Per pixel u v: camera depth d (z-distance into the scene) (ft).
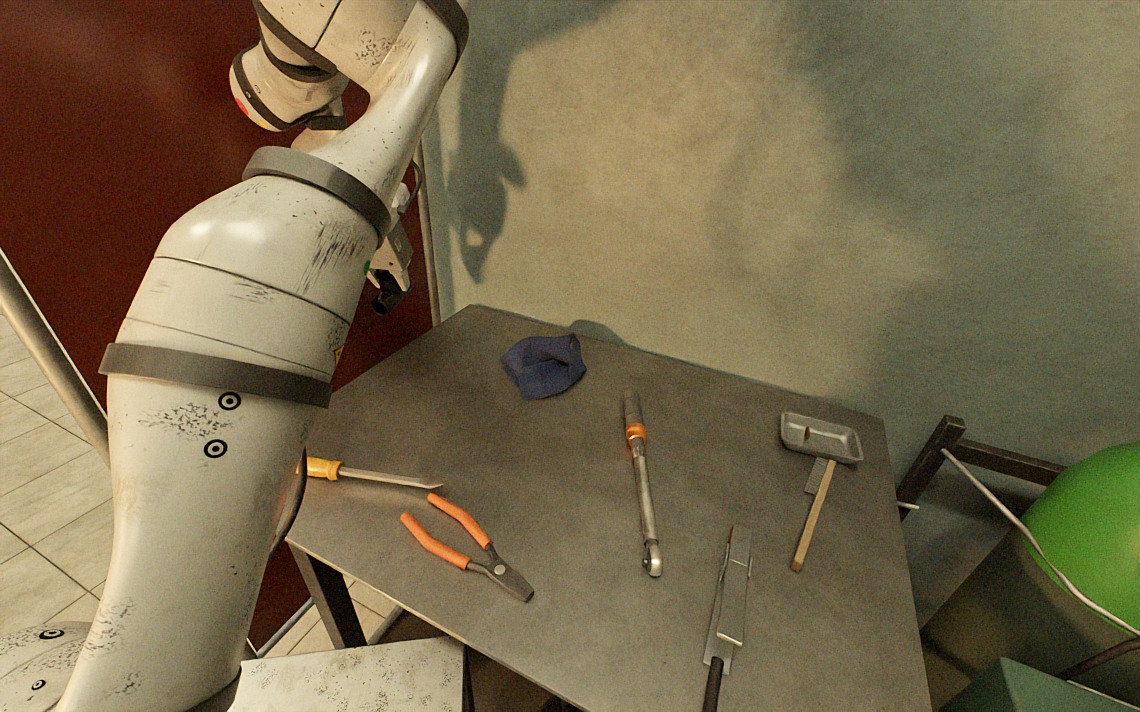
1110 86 1.629
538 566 1.652
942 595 2.890
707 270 2.547
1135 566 1.572
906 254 2.121
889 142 1.958
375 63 0.901
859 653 1.461
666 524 1.830
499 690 2.887
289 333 0.725
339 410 2.294
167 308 0.661
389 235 2.201
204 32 1.673
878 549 1.785
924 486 2.385
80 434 5.678
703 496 1.959
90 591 4.110
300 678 1.600
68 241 1.500
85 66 1.428
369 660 1.658
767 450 2.215
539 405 2.408
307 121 1.757
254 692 1.559
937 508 2.635
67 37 1.378
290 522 1.135
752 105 2.101
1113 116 1.659
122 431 0.635
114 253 1.614
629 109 2.327
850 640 1.493
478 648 1.420
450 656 1.683
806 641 1.483
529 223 2.881
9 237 1.382
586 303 2.982
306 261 0.738
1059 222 1.852
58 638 0.711
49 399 6.176
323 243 0.757
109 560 4.356
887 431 2.547
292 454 0.781
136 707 0.608
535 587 1.586
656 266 2.661
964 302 2.114
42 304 1.486
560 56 2.346
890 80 1.864
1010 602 1.959
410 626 3.178
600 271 2.830
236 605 0.728
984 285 2.052
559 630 1.472
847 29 1.847
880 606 1.594
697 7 2.017
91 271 1.572
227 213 0.703
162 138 1.647
